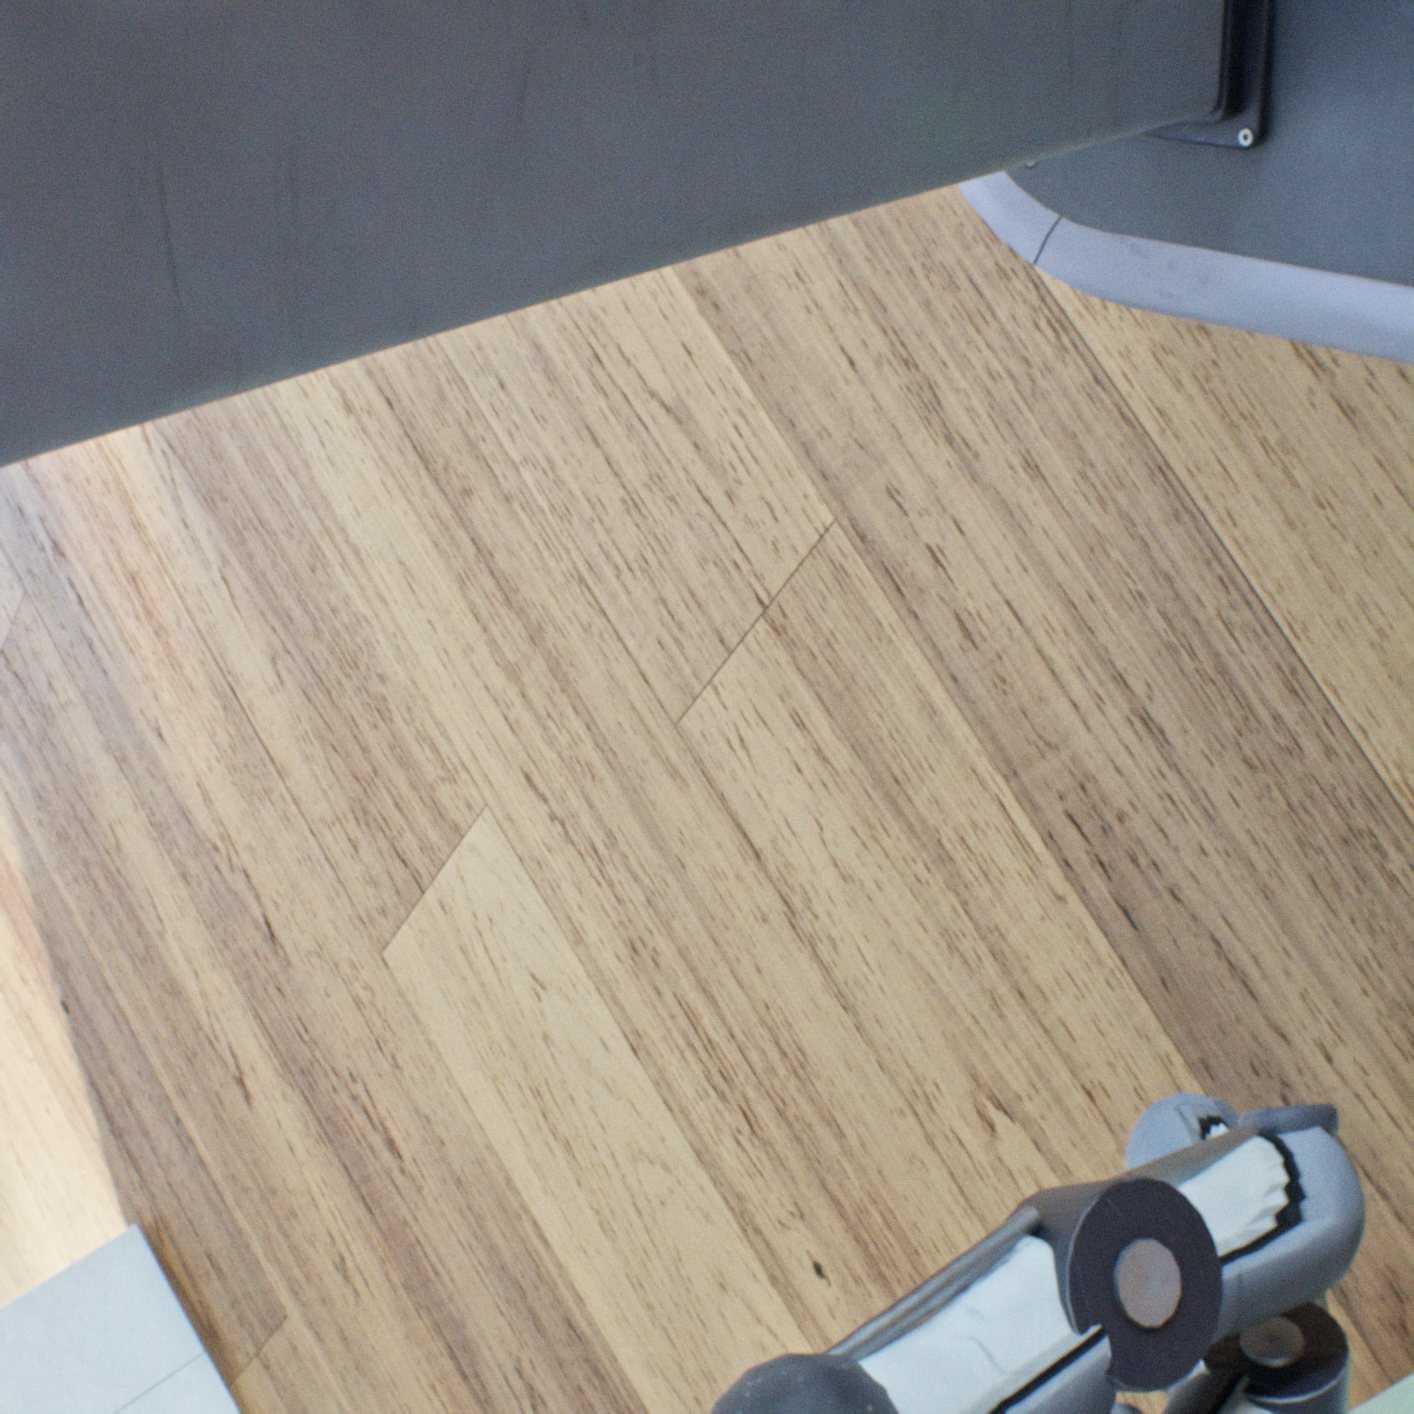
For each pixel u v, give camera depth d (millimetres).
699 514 1285
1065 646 1134
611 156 481
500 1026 1536
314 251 417
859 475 1197
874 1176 1325
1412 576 994
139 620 1720
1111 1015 1174
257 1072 1771
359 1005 1647
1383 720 1022
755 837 1320
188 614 1671
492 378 1375
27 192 363
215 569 1632
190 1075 1846
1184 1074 1151
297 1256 1804
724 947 1363
